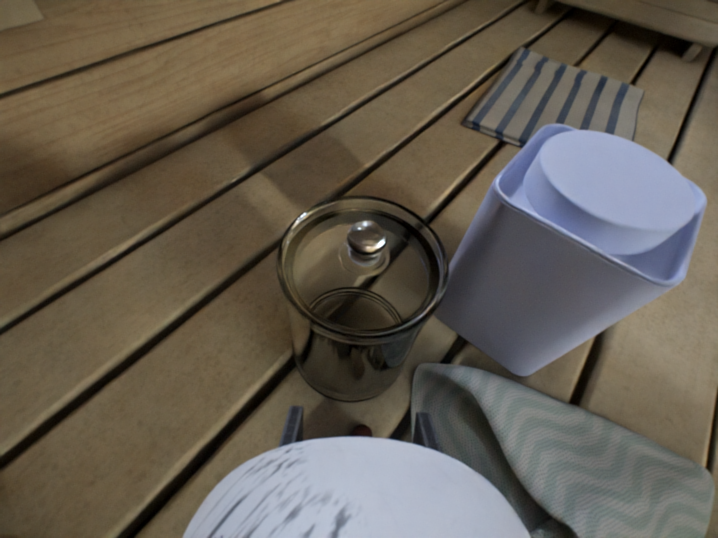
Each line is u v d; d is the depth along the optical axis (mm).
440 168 425
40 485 218
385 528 54
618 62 638
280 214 363
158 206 357
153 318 287
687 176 453
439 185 407
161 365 265
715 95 591
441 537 54
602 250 170
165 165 393
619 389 281
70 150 336
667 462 237
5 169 305
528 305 222
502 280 224
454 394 259
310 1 458
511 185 207
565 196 176
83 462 226
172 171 388
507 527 62
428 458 70
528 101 525
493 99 518
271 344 281
